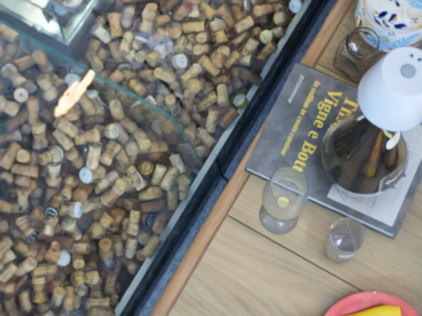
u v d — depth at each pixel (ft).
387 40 5.941
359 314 5.571
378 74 4.478
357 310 5.597
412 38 5.909
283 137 5.853
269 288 5.667
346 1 6.246
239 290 5.662
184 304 5.633
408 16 5.728
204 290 5.660
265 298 5.649
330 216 5.804
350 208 5.720
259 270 5.699
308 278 5.687
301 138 5.852
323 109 5.911
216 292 5.657
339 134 5.394
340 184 5.549
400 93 4.413
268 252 5.733
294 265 5.710
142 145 6.301
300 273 5.696
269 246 5.744
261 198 5.834
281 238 5.760
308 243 5.752
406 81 4.432
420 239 5.766
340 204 5.727
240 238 5.757
